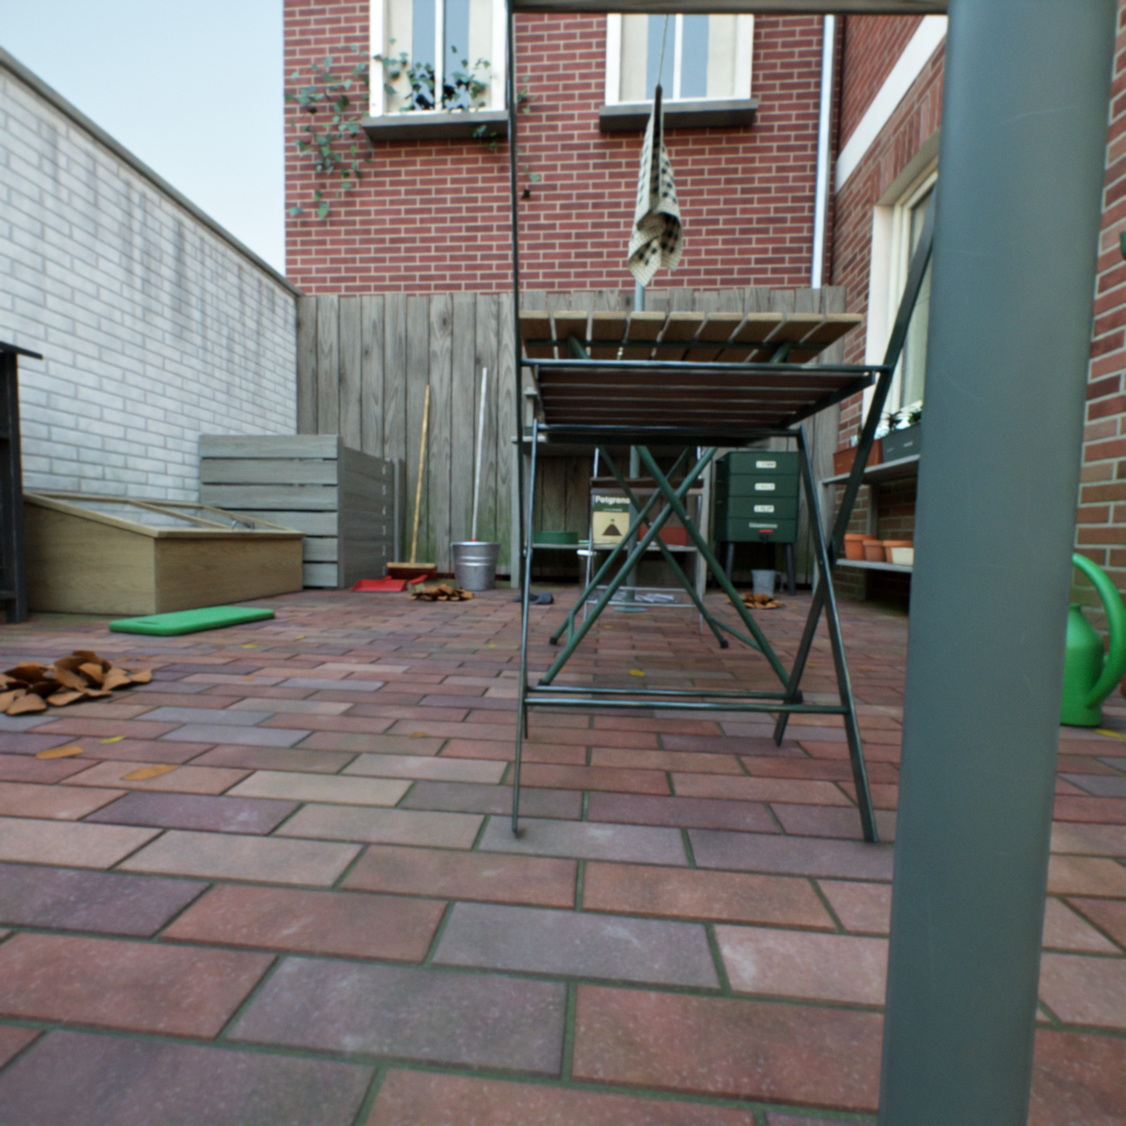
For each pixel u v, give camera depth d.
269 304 3.378
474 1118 0.281
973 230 0.150
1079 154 0.139
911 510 2.565
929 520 0.163
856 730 0.569
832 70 3.392
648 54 3.565
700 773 0.710
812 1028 0.337
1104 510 1.573
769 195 3.563
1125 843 0.558
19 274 1.948
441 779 0.670
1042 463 0.143
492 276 3.755
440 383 3.591
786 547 3.045
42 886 0.454
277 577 2.516
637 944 0.404
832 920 0.435
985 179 0.147
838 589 3.338
